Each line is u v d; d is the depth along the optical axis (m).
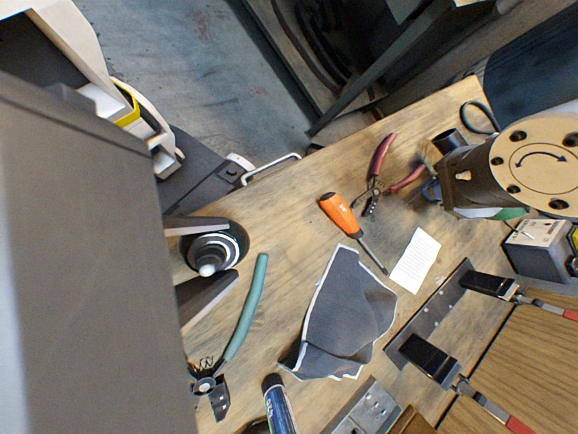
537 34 0.464
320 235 0.248
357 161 0.274
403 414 0.285
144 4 0.948
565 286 0.431
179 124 0.984
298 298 0.233
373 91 1.101
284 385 0.223
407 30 0.554
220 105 1.061
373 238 0.279
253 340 0.212
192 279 0.092
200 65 1.031
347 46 1.098
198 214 0.197
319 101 1.017
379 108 1.418
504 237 0.410
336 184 0.259
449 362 0.238
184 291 0.074
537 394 0.288
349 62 1.079
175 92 0.983
